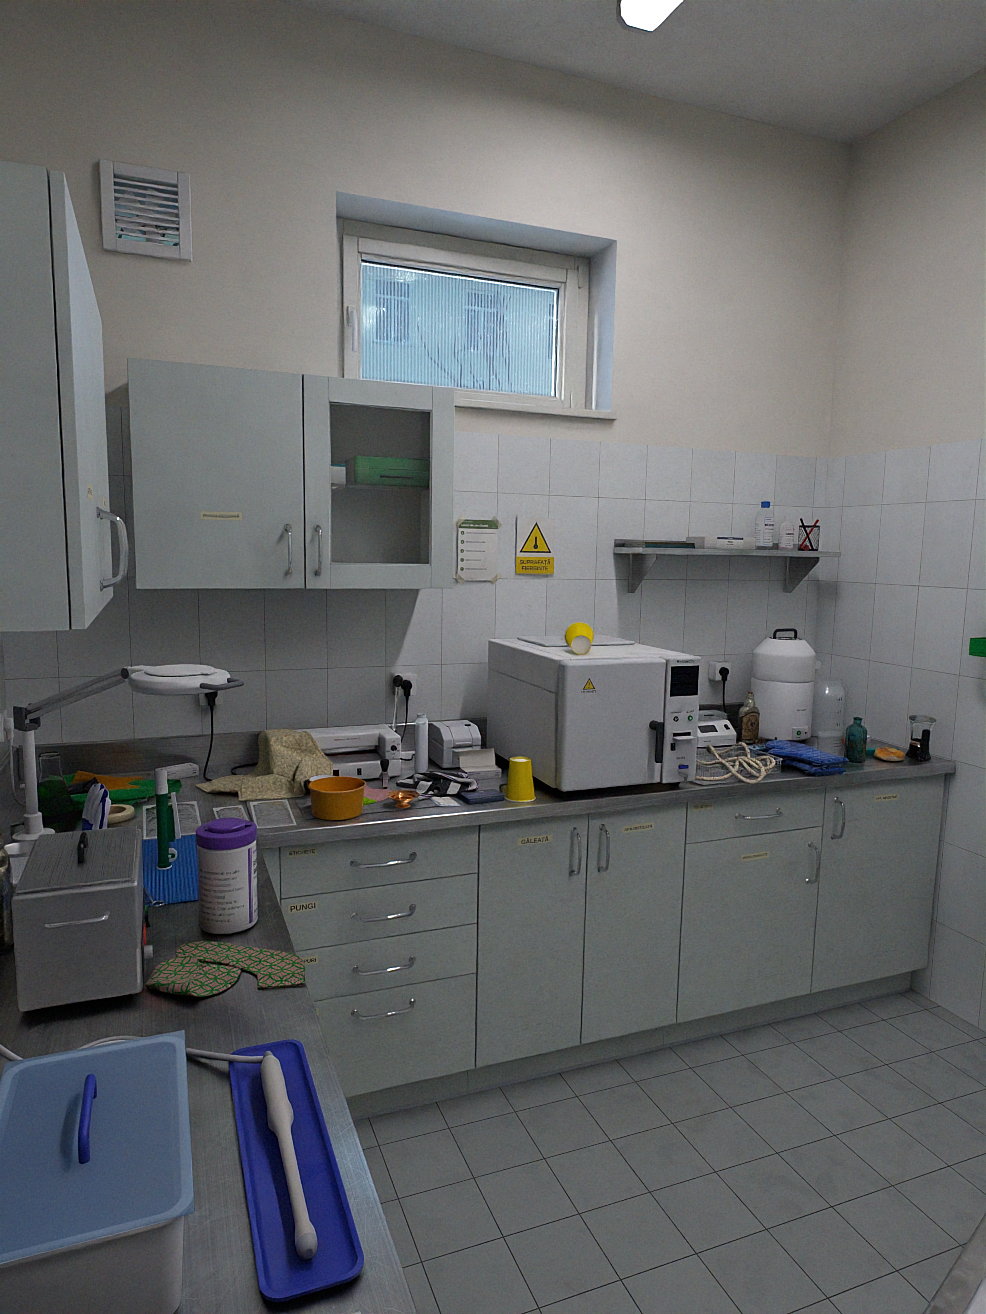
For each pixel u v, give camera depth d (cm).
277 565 238.2
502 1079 253.4
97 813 163.8
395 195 268.6
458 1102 245.7
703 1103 247.2
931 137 295.3
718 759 279.2
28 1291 70.9
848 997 302.9
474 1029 240.1
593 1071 261.5
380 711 289.2
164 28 239.2
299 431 235.6
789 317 329.7
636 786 254.5
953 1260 193.6
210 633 265.4
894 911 296.6
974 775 287.8
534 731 253.0
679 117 301.3
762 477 335.0
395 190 268.4
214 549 231.4
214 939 150.8
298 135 255.8
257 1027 123.5
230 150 249.5
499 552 297.8
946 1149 229.9
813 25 255.7
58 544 114.5
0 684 238.6
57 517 114.0
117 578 149.4
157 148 242.5
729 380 323.4
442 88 269.6
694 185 307.1
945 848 299.5
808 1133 235.2
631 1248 195.3
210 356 254.8
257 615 270.0
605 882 250.0
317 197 260.1
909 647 311.0
